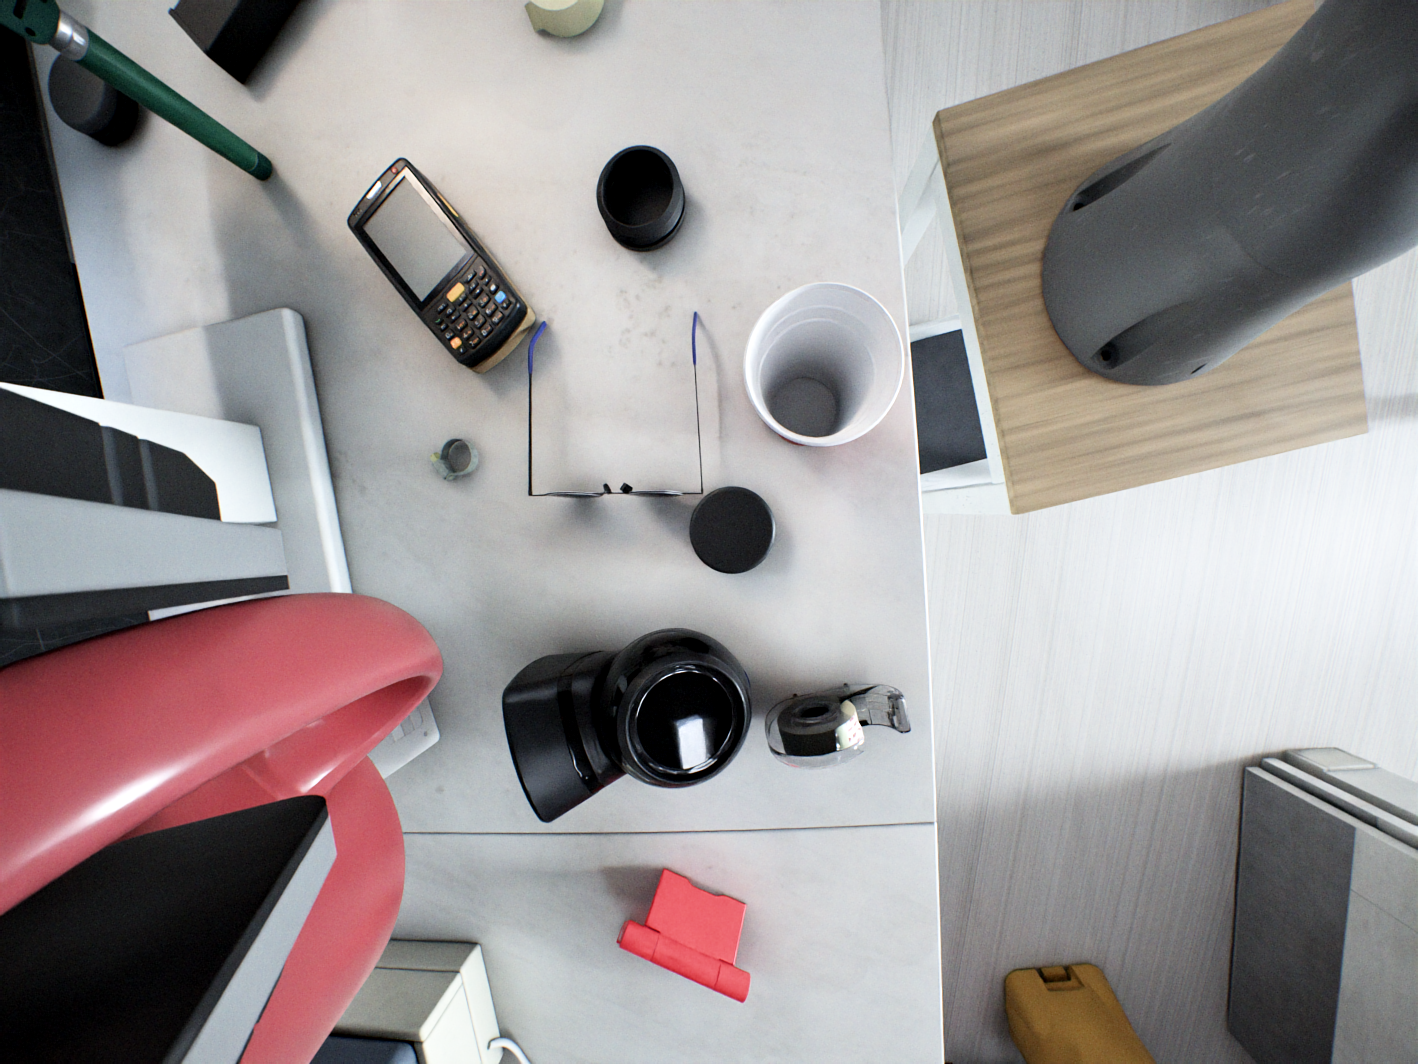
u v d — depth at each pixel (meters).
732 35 0.308
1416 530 1.181
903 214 0.609
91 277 0.389
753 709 0.366
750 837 0.380
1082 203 0.452
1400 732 1.246
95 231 0.383
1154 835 1.363
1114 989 1.437
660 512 0.355
